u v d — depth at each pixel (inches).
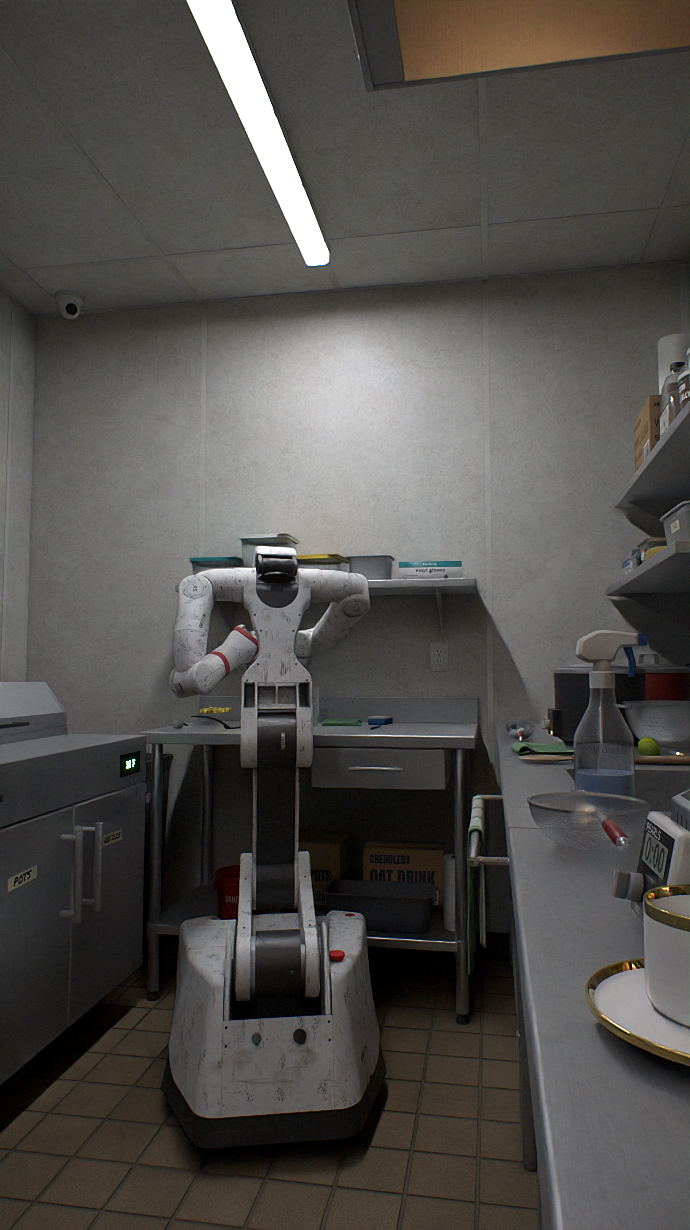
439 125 89.32
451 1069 85.11
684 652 115.61
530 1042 18.14
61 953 82.06
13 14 74.09
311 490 127.08
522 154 94.38
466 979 96.33
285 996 73.14
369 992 80.10
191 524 130.21
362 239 112.85
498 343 123.52
